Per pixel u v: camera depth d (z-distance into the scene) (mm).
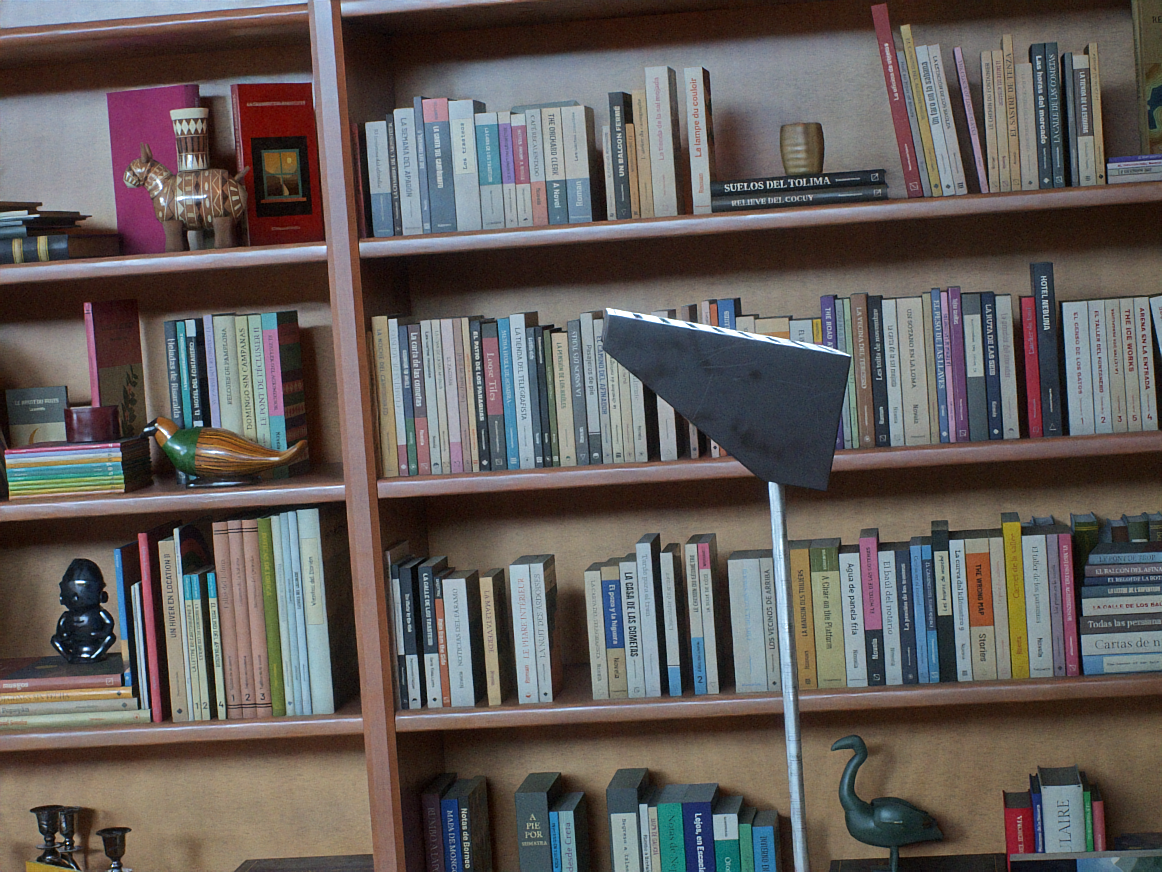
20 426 4171
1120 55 4067
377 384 3886
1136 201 3706
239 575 3924
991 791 4171
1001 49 3825
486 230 3822
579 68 4168
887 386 3796
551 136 3829
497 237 3818
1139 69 3905
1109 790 4149
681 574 3963
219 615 3937
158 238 4167
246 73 4233
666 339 1738
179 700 3947
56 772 4354
